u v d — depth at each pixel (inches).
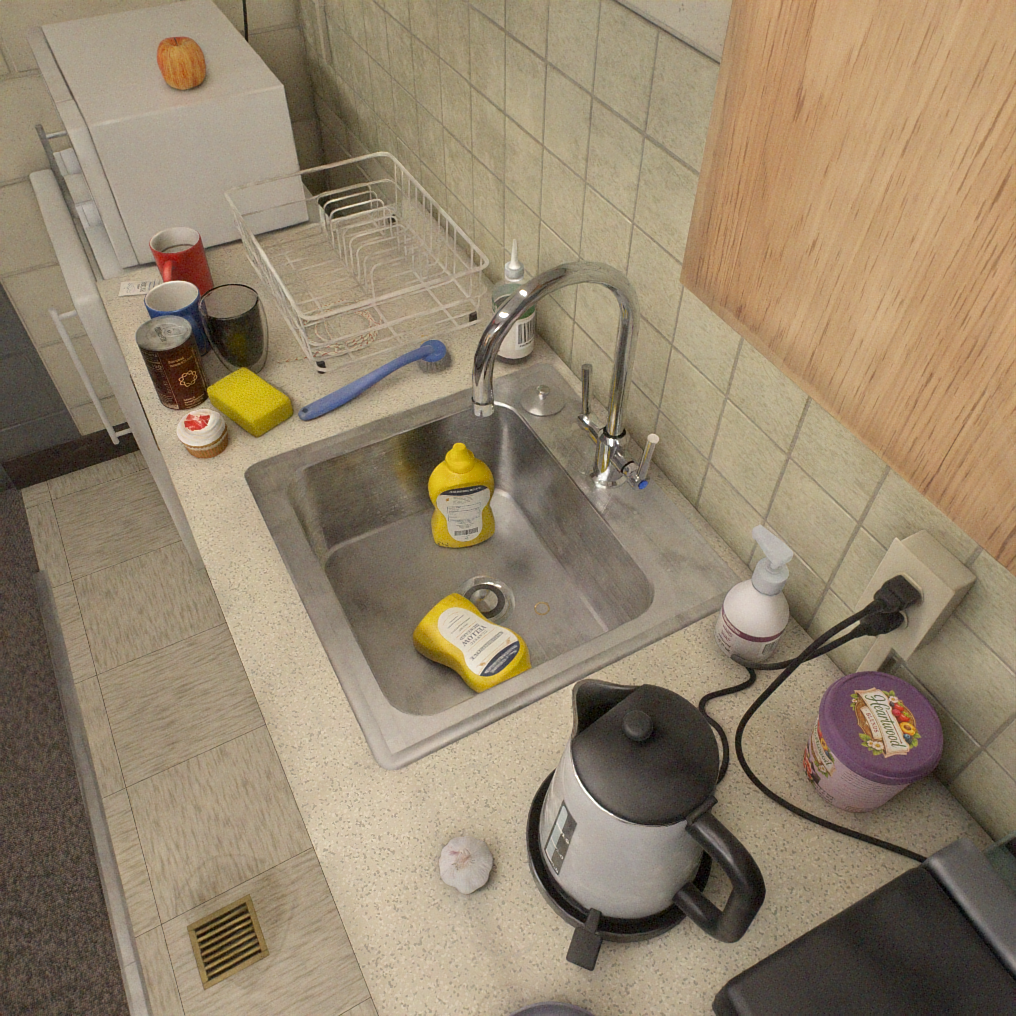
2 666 77.56
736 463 39.58
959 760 33.42
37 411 86.88
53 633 79.80
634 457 46.61
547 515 49.59
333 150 79.19
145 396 49.36
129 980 61.02
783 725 36.32
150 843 67.43
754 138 14.72
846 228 13.65
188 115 55.17
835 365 14.98
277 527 42.89
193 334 46.93
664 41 33.46
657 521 43.52
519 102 45.29
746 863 24.74
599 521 43.99
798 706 36.91
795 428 34.92
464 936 30.77
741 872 24.67
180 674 77.27
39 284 78.33
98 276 61.46
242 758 72.12
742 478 39.59
